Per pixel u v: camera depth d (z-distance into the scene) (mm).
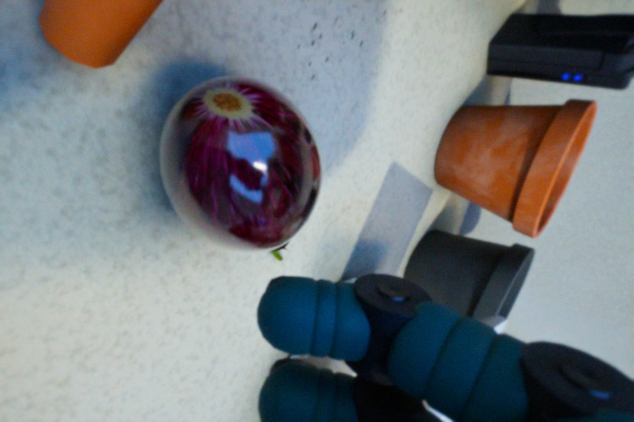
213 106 97
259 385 254
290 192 108
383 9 205
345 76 201
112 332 151
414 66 252
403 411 62
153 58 124
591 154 399
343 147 225
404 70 244
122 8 82
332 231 251
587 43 290
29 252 117
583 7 384
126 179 132
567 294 436
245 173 98
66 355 139
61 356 138
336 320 59
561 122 265
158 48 124
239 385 236
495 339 54
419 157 313
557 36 306
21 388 131
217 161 96
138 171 134
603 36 288
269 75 162
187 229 160
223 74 145
